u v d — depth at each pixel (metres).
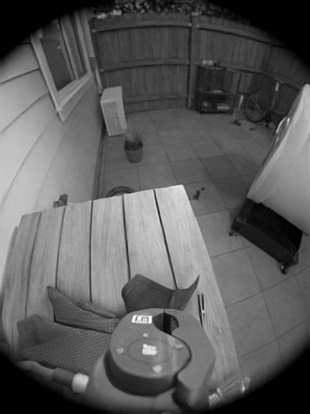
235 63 2.071
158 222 0.377
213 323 0.239
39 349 0.199
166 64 2.079
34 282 0.292
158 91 2.488
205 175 1.661
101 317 0.236
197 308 0.260
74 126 1.103
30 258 0.330
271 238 0.976
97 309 0.249
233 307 0.905
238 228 1.196
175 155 1.888
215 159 1.821
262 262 1.068
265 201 0.783
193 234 0.353
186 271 0.305
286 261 0.968
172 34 1.653
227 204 1.423
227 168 1.719
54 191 0.738
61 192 0.826
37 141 0.610
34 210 0.558
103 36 1.540
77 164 1.112
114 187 1.624
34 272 0.307
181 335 0.079
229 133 2.216
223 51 1.893
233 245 1.183
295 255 0.892
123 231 0.369
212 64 2.081
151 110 2.832
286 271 0.934
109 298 0.279
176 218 0.380
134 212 0.397
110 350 0.059
